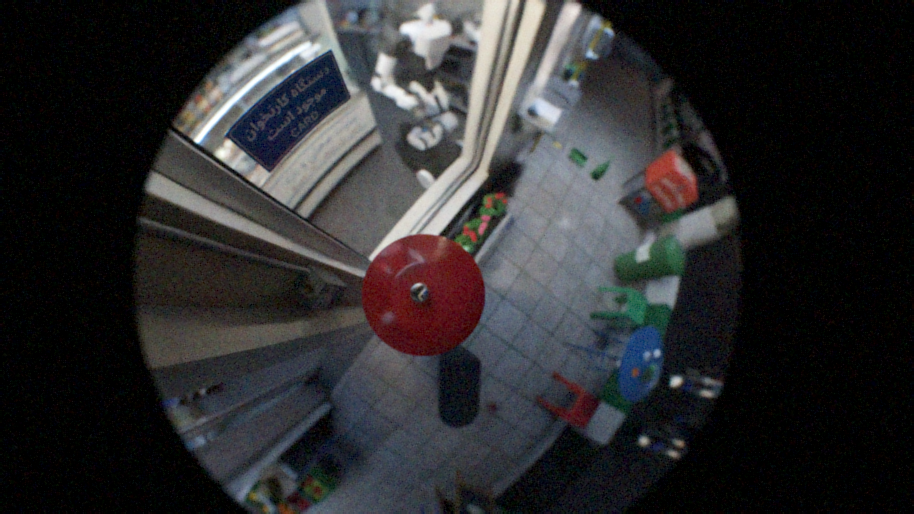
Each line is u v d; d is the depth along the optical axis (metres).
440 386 1.033
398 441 1.382
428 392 1.464
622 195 1.771
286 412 0.936
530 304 1.574
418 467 1.332
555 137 1.880
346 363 1.494
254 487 0.581
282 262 0.254
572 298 1.580
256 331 0.215
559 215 1.704
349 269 0.548
